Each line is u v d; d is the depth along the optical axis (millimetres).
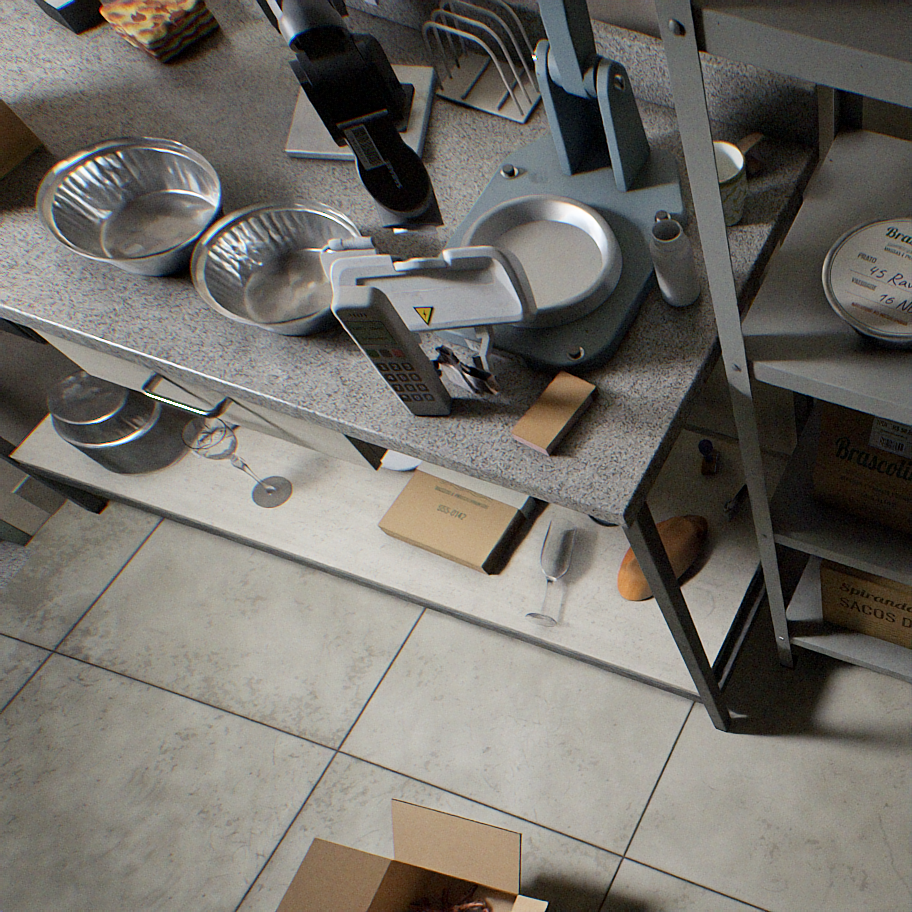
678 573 1669
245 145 1121
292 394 986
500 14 1128
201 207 1082
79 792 1751
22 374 1854
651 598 1676
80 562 1936
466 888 1664
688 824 1717
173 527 1968
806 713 1800
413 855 1514
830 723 1792
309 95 815
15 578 1922
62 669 1846
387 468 1766
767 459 1791
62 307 1026
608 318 998
